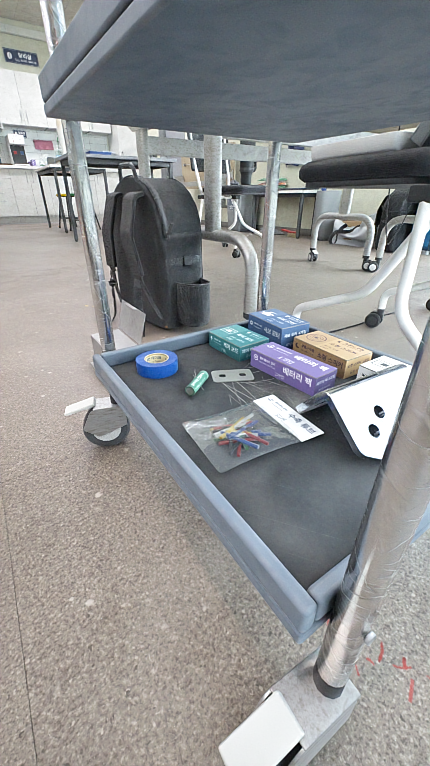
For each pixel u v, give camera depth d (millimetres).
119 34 189
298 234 3604
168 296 1039
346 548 248
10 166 5369
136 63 217
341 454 338
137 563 409
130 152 6247
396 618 355
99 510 479
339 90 274
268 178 557
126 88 267
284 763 221
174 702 297
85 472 545
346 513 275
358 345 532
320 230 3410
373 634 191
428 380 115
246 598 373
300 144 1101
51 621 354
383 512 146
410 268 596
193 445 351
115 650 331
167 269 1002
